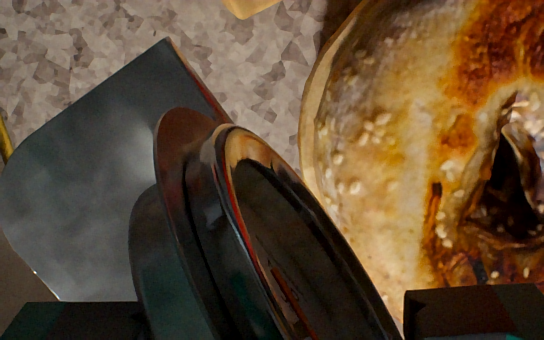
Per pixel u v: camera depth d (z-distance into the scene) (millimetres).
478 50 198
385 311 135
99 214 138
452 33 196
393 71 198
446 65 198
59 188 135
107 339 95
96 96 132
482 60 199
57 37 216
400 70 198
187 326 94
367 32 204
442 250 211
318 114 211
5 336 96
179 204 96
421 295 104
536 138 211
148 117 135
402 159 202
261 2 198
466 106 201
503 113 205
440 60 197
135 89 133
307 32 227
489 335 92
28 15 214
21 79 217
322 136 208
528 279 219
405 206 206
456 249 212
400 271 211
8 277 1164
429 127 201
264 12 223
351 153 203
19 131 221
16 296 1172
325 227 133
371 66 200
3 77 217
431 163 204
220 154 102
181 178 101
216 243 93
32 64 217
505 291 103
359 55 202
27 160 133
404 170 203
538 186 216
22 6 213
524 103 206
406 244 208
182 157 105
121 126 134
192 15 221
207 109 136
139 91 133
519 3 197
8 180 133
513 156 224
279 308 90
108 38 219
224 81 226
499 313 97
